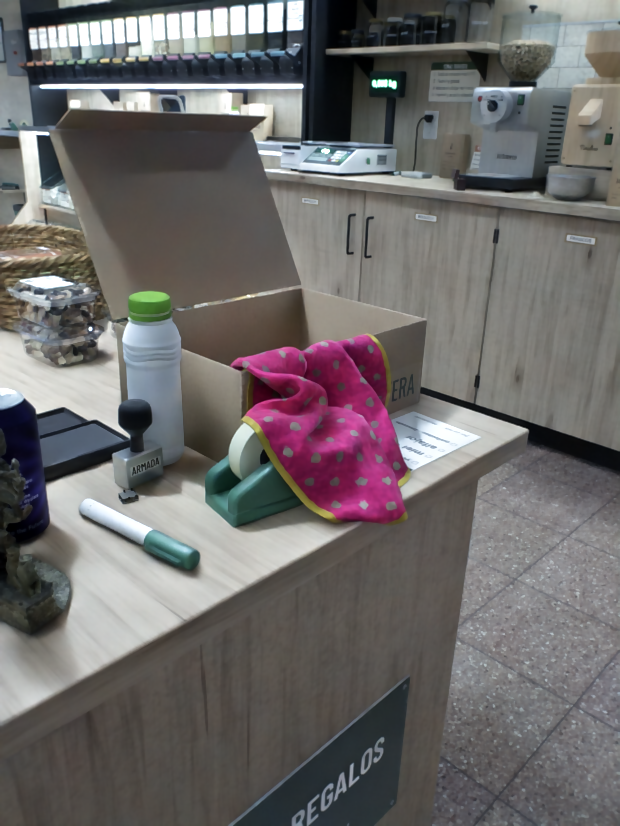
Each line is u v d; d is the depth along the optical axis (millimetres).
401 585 786
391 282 2943
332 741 768
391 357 835
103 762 527
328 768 779
